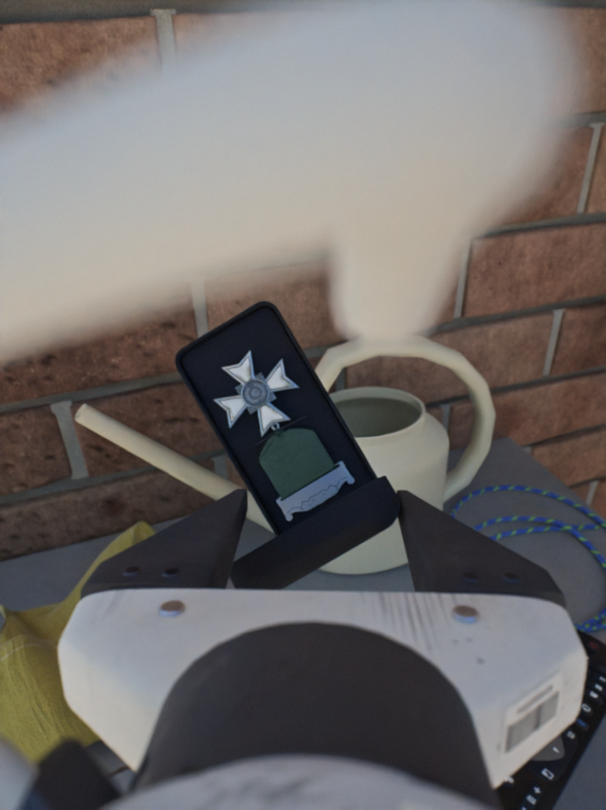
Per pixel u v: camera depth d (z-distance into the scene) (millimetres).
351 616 130
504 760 113
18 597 469
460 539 176
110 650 122
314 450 321
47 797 63
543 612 133
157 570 158
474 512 538
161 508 541
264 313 324
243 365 322
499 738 110
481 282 532
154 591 141
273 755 75
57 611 448
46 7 340
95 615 133
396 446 435
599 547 495
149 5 357
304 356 320
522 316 578
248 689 88
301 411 324
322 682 87
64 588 476
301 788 60
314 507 324
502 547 170
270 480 325
